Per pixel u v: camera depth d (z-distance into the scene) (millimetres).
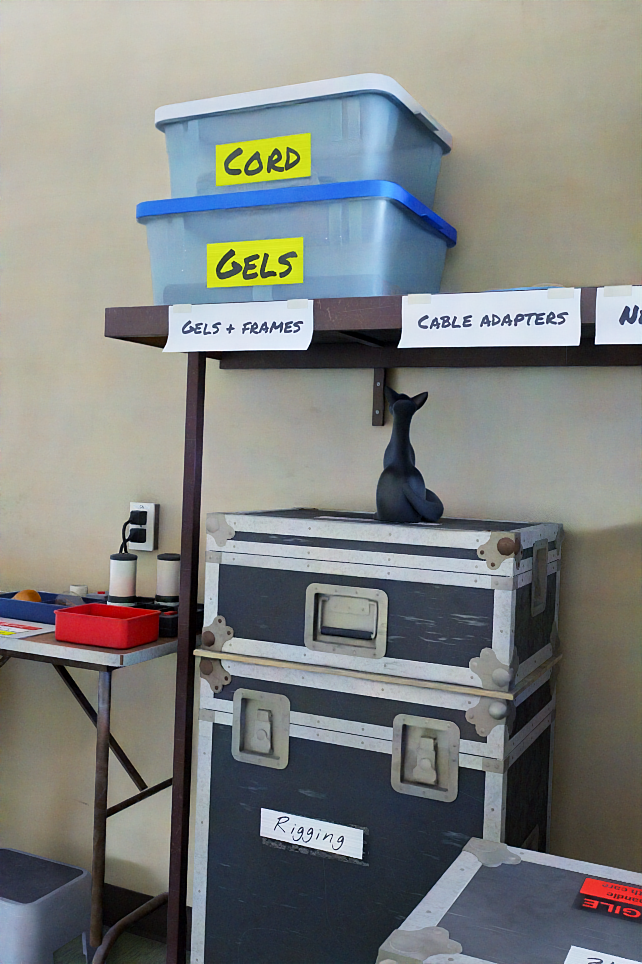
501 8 1967
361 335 1946
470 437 1992
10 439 2534
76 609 1952
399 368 2061
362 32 2101
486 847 1075
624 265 1861
